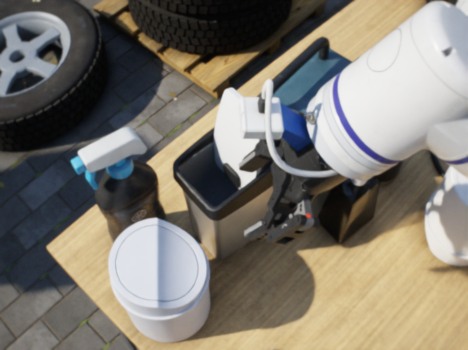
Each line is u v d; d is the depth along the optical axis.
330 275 0.930
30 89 1.878
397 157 0.518
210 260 0.944
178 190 1.010
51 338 1.629
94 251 0.950
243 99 0.535
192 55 2.096
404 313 0.895
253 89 1.123
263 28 2.056
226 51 2.074
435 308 0.898
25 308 1.675
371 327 0.884
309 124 0.550
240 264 0.941
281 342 0.874
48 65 1.961
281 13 2.086
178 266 0.780
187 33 1.993
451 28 0.442
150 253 0.770
